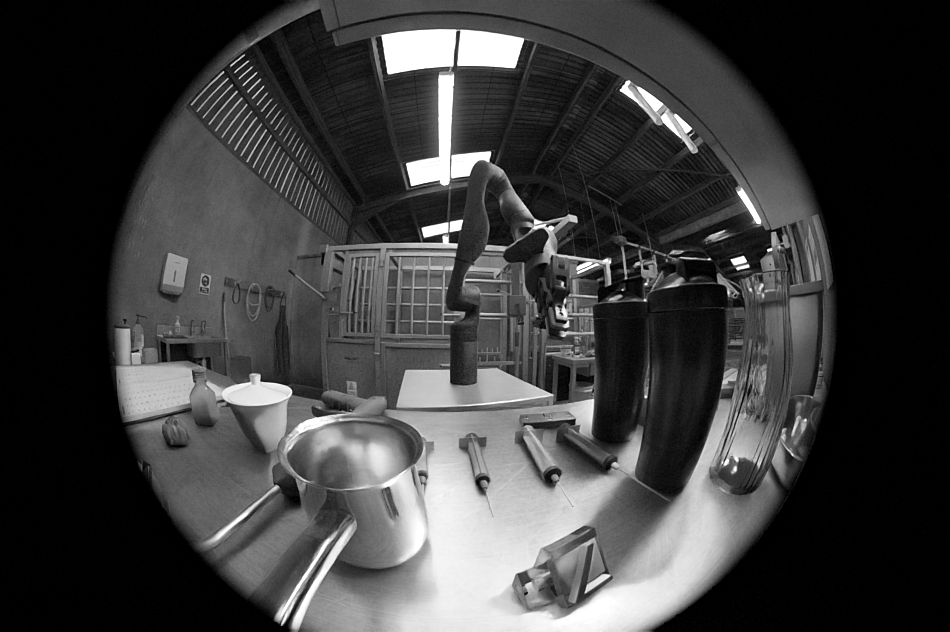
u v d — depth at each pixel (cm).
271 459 13.5
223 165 87.4
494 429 30.6
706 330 9.9
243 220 153.0
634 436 22.1
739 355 322.8
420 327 307.7
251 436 12.9
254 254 187.2
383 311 205.2
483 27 5.6
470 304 68.7
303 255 291.4
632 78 6.9
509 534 10.4
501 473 19.1
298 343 283.4
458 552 8.7
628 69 6.2
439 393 56.4
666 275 16.1
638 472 13.5
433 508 13.4
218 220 110.9
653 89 6.9
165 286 48.5
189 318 86.4
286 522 6.8
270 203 196.3
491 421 33.7
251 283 188.3
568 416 30.4
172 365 17.0
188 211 62.3
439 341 295.9
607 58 6.0
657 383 13.8
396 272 309.3
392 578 5.5
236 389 15.3
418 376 76.0
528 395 54.5
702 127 7.2
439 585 5.5
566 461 20.0
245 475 8.9
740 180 9.4
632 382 21.3
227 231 130.0
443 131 151.3
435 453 23.1
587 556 5.1
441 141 164.9
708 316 9.9
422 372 83.4
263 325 216.2
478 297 69.4
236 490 6.4
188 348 76.1
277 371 230.9
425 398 51.4
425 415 35.5
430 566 7.1
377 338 202.5
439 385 64.8
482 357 314.1
